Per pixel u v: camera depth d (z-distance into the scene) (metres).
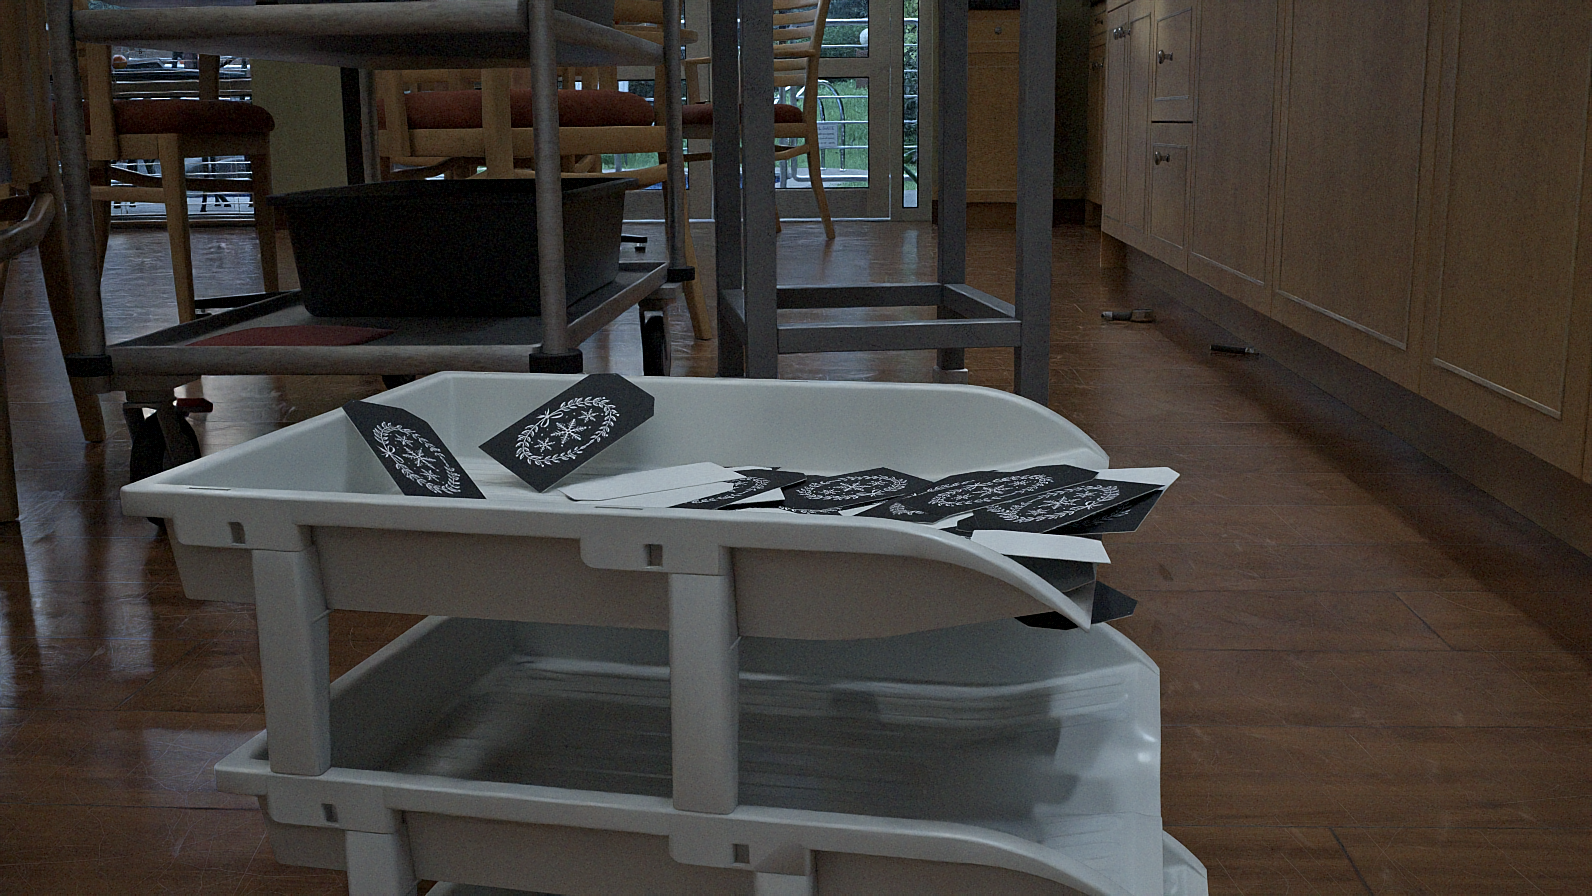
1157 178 3.449
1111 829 0.621
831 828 0.559
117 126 3.049
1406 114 1.778
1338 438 2.018
